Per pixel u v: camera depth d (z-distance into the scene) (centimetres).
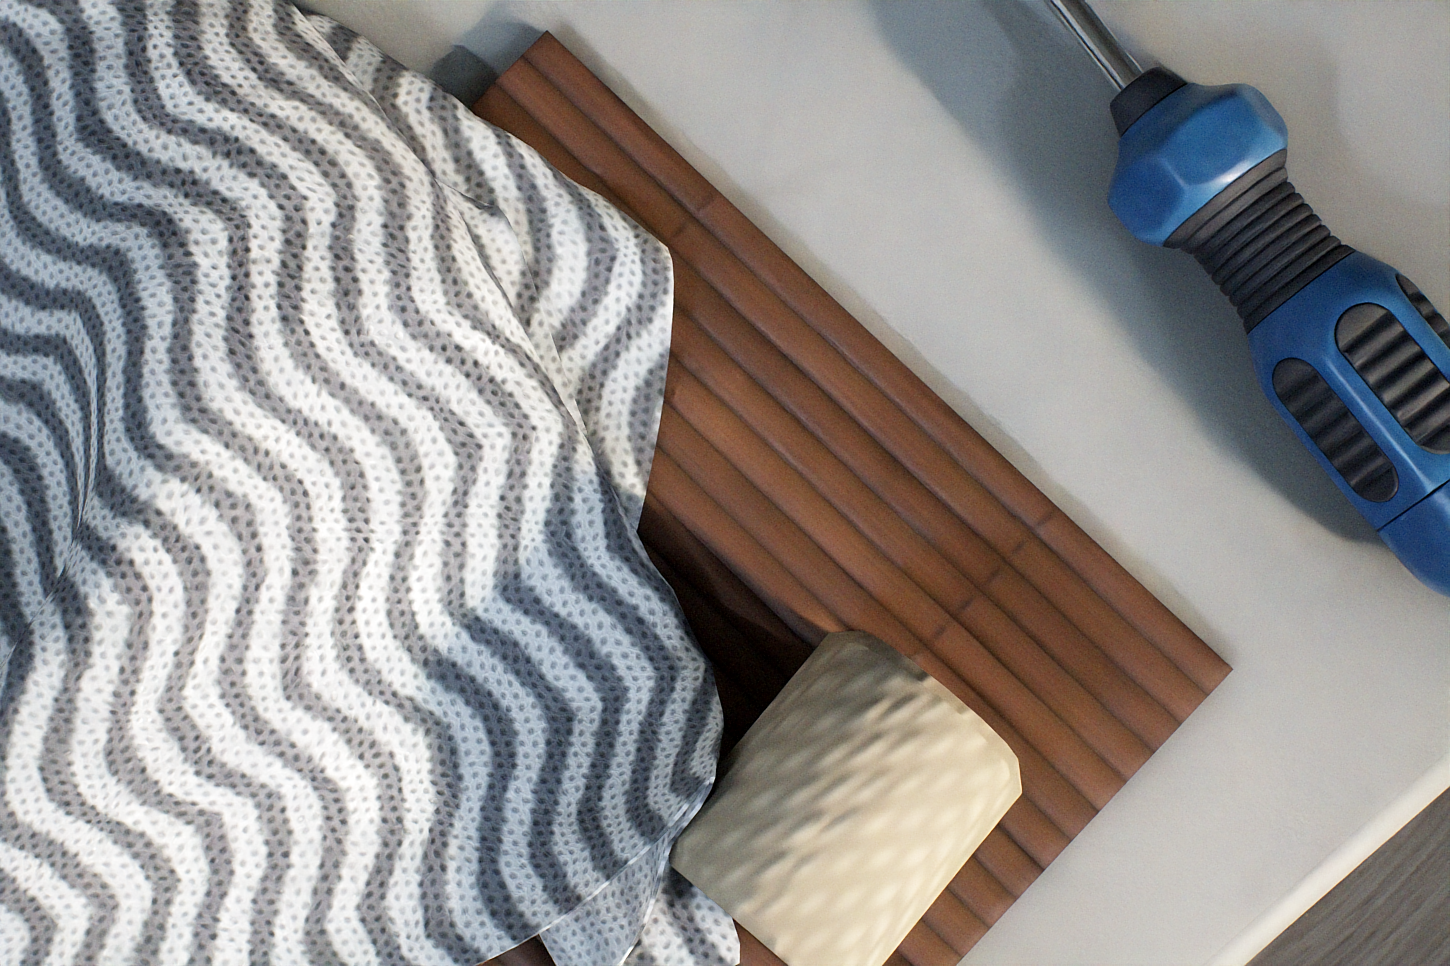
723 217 50.8
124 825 46.6
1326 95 51.5
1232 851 49.5
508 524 48.1
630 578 48.6
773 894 44.7
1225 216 48.7
